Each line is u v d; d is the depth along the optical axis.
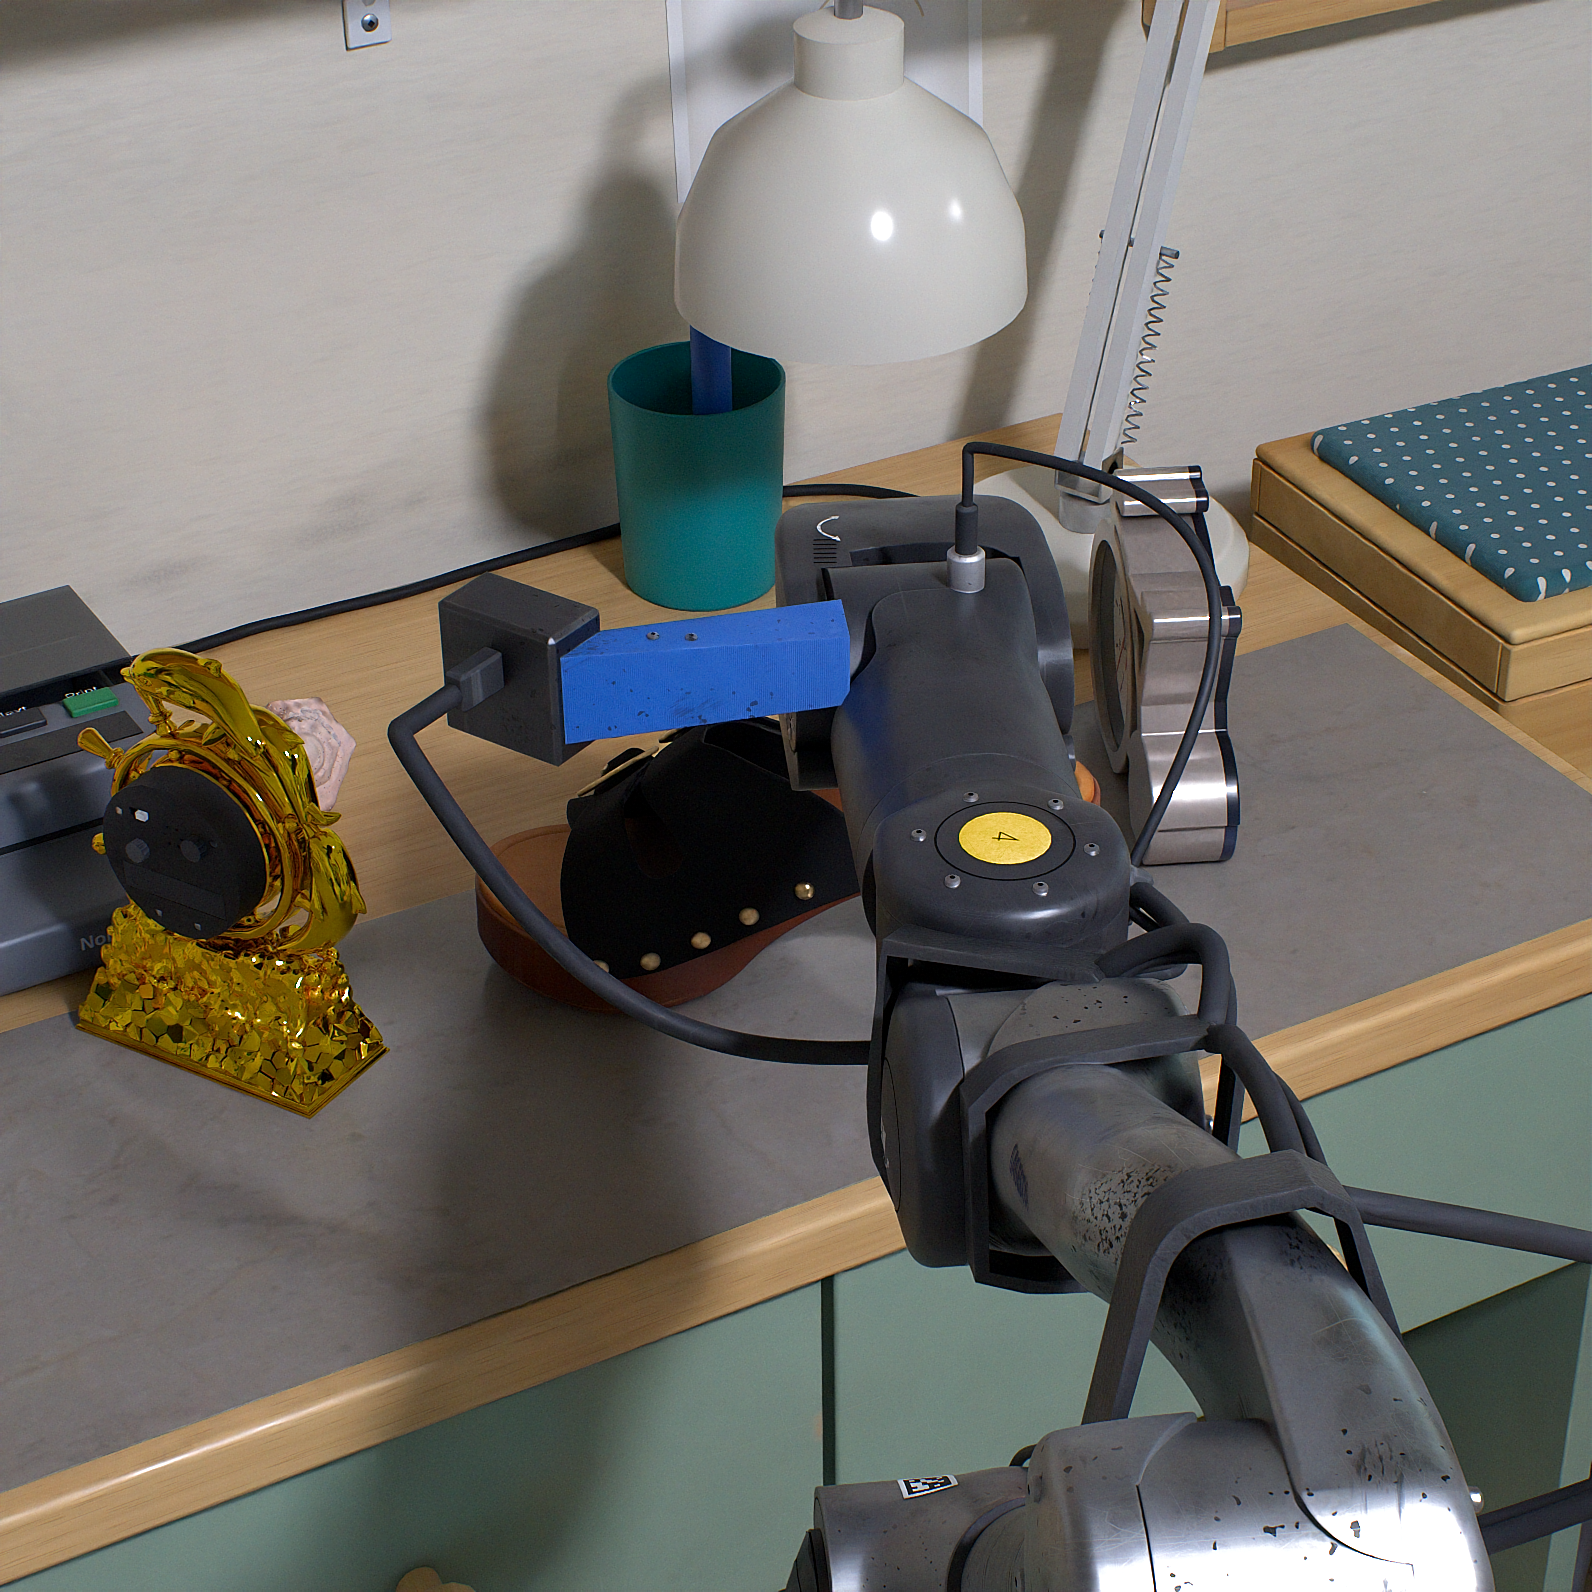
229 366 1.478
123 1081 1.227
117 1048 1.245
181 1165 1.185
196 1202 1.168
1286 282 1.757
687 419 1.465
